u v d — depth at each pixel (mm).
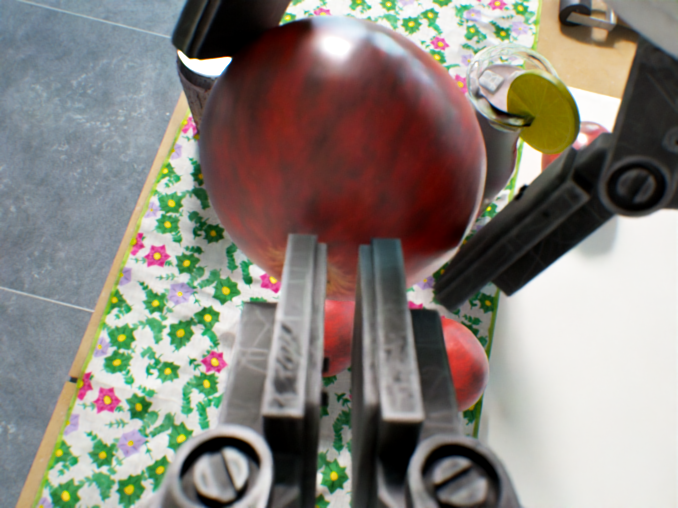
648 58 86
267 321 88
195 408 443
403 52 119
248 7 127
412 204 117
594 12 618
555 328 492
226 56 136
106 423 437
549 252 111
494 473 63
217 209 131
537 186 109
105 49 1487
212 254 489
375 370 72
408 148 114
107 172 1370
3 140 1377
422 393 78
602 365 485
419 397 67
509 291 119
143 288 474
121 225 1328
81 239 1309
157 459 430
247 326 87
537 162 548
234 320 471
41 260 1285
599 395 476
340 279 129
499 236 108
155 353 457
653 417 473
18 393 1185
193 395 446
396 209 116
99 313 466
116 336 459
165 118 1433
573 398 473
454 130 122
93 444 431
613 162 94
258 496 59
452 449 66
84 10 1524
